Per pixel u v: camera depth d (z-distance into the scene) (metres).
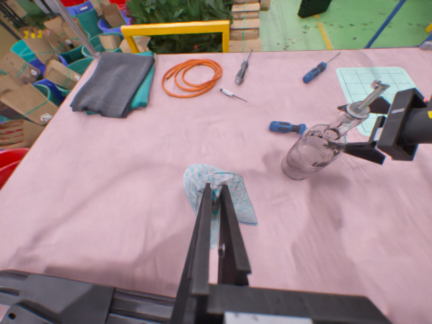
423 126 0.212
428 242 0.294
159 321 0.250
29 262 0.337
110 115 0.506
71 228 0.362
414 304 0.258
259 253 0.308
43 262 0.334
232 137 0.437
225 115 0.475
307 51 0.580
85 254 0.334
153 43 0.915
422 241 0.295
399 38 1.868
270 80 0.527
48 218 0.377
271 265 0.298
